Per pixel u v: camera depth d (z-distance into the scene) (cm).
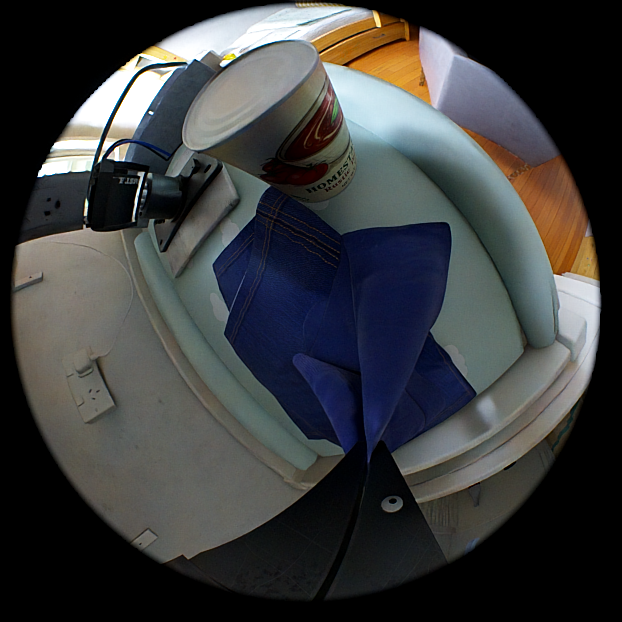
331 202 14.2
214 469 19.9
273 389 21.8
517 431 7.7
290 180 9.5
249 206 17.4
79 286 16.8
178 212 18.5
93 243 22.7
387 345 6.9
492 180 5.9
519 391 7.9
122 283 27.5
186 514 9.7
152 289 25.3
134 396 18.5
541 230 37.4
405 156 10.6
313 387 11.8
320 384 11.3
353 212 13.8
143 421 17.1
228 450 24.5
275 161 7.0
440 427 15.2
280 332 18.8
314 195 12.7
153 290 25.2
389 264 9.5
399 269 9.0
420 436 16.6
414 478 17.2
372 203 13.0
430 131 6.8
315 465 25.8
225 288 20.7
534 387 6.1
